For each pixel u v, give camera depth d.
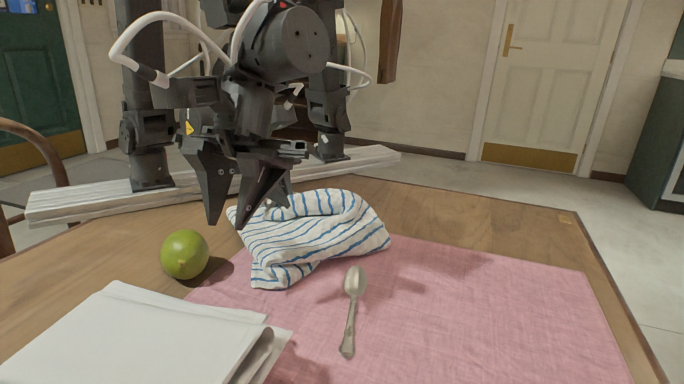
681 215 2.575
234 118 0.364
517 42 3.033
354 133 3.755
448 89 3.326
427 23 3.191
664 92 2.709
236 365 0.265
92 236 0.558
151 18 0.291
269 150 0.360
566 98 3.067
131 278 0.472
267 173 0.397
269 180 0.396
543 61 3.022
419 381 0.351
